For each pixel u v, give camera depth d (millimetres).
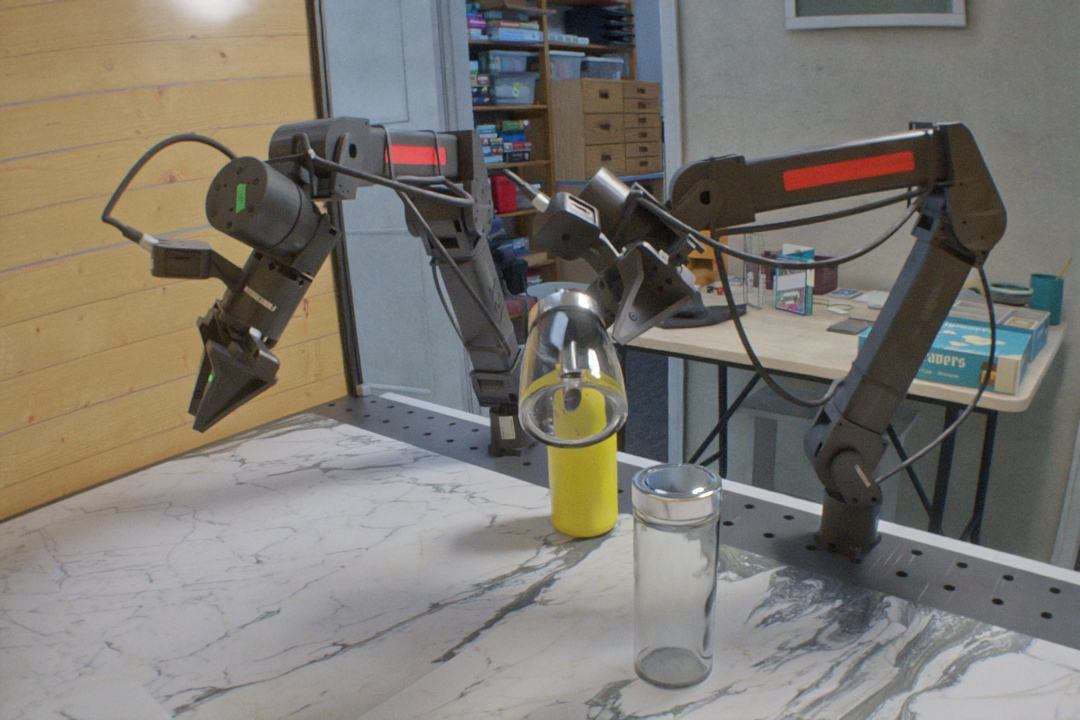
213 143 601
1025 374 1222
